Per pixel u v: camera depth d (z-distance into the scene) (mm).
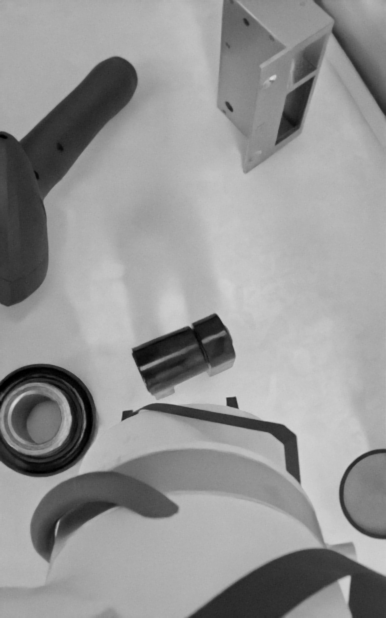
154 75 406
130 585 123
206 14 419
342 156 389
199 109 399
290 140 390
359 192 382
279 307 364
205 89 403
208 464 162
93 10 422
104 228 378
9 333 362
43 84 406
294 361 356
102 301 366
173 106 400
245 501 150
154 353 308
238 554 130
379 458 265
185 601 117
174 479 155
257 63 318
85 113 355
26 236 320
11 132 397
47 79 407
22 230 316
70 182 387
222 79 365
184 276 370
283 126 389
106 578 128
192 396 351
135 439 204
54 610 119
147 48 412
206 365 313
